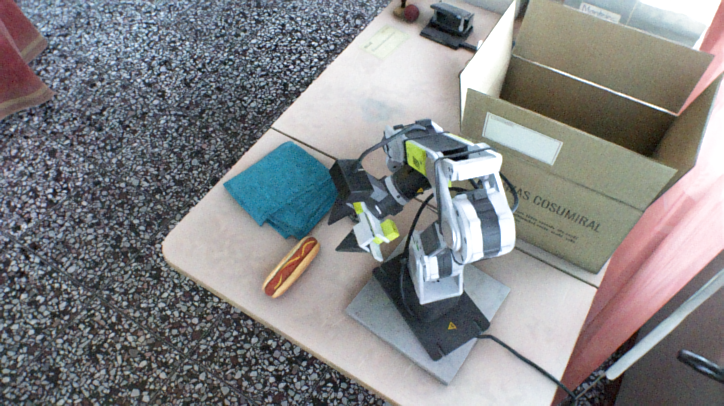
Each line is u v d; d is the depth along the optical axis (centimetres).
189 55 258.1
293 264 107.1
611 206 94.8
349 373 98.4
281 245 113.1
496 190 72.7
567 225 103.9
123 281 190.6
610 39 102.2
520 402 95.7
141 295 187.6
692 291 144.2
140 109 237.7
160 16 274.5
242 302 105.8
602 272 110.4
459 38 149.6
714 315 121.9
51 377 171.3
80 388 169.5
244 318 183.4
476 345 101.4
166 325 181.6
